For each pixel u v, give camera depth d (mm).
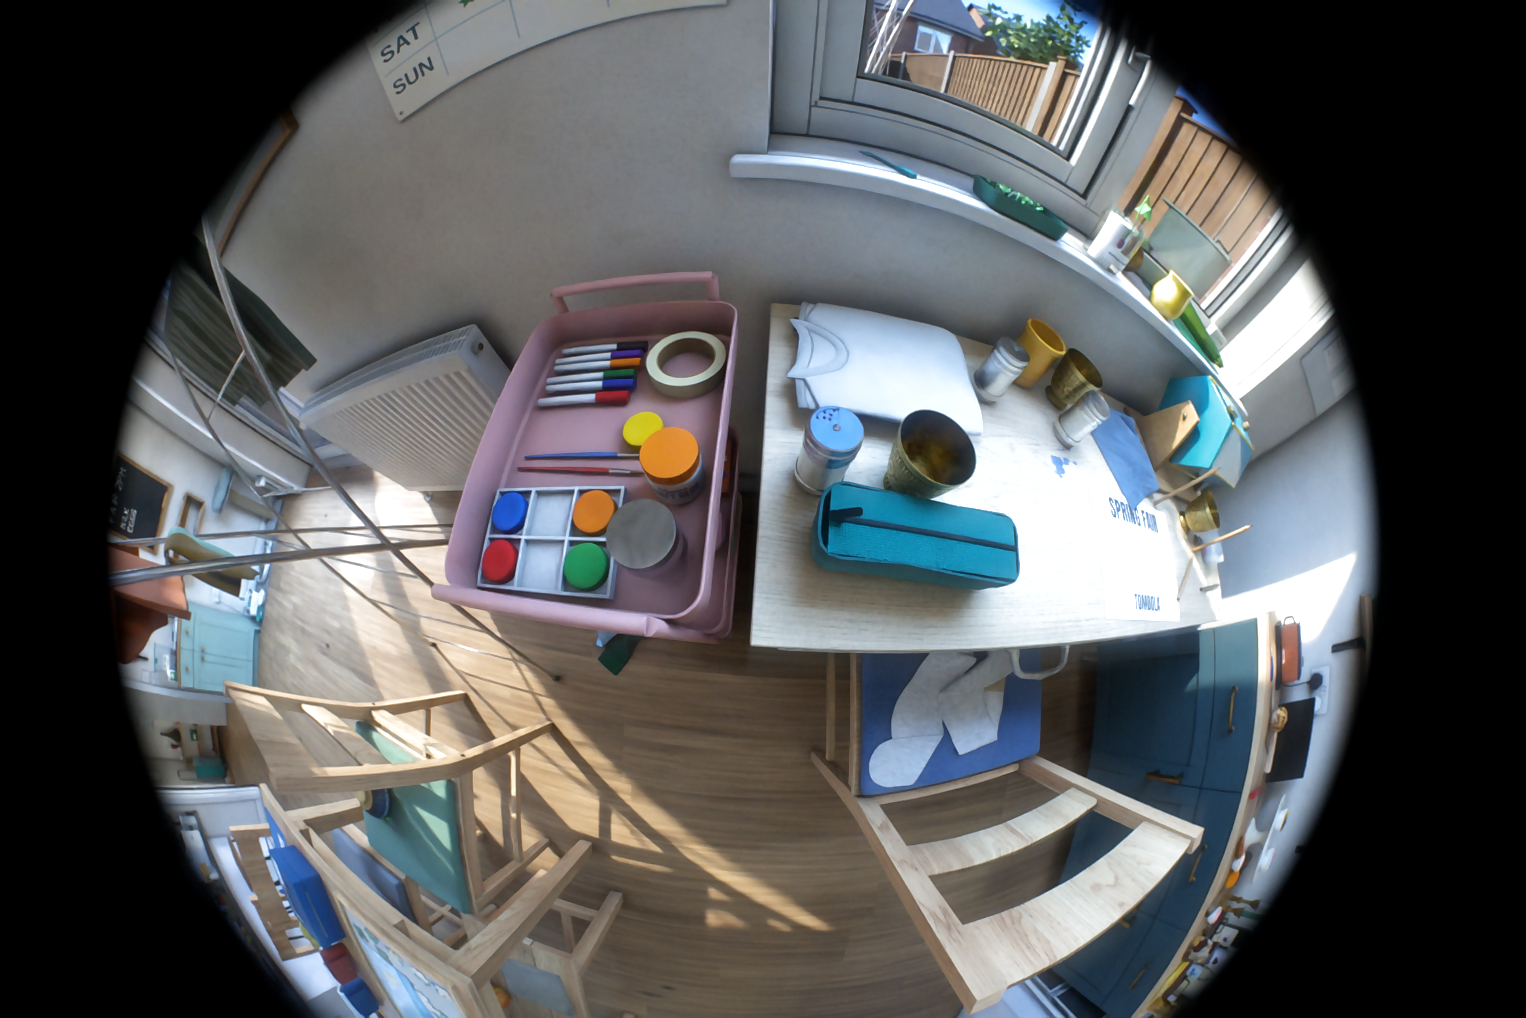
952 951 148
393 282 309
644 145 224
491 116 125
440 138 119
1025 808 818
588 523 354
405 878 386
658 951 696
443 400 534
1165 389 351
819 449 282
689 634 400
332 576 1069
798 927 738
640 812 872
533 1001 282
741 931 736
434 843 416
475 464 336
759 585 339
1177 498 370
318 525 1157
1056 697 932
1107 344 348
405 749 504
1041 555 344
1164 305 199
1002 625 323
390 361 439
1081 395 354
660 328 441
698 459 336
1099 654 840
